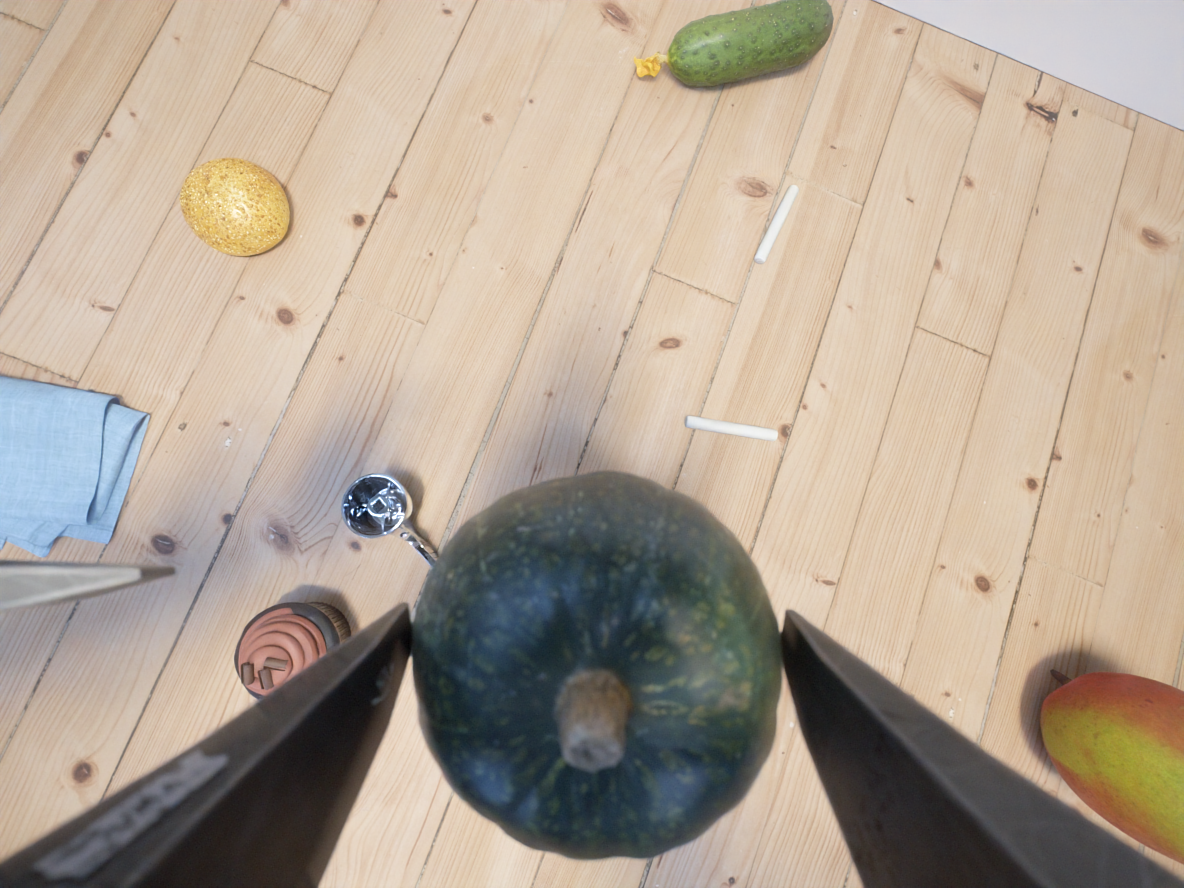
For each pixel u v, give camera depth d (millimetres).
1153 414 427
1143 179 452
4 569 68
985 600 398
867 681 75
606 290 403
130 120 389
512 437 384
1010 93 451
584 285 402
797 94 435
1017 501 409
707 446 395
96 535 352
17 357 364
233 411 371
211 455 367
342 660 77
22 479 340
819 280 417
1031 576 403
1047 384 423
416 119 406
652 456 391
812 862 367
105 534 352
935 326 421
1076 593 405
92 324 370
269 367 376
